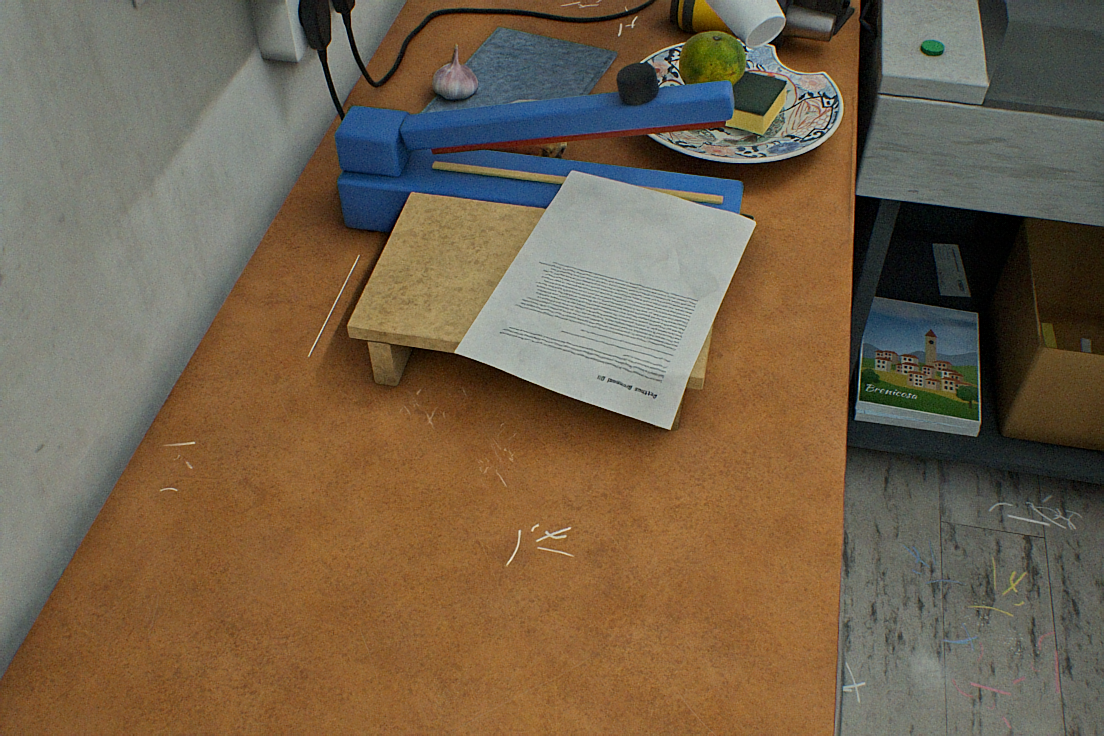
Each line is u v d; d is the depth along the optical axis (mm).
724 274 1073
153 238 1038
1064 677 1827
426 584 928
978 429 1994
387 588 926
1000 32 1497
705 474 1005
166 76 1016
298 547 955
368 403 1069
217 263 1177
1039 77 1419
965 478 2117
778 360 1102
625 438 1035
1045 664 1844
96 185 931
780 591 919
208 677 870
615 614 906
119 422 1026
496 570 937
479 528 967
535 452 1025
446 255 1097
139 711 851
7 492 871
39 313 879
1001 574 1968
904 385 2044
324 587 927
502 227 1126
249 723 844
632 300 1049
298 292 1179
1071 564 1980
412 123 1161
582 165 1204
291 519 975
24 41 809
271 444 1034
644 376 988
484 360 999
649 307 1042
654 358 995
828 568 934
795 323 1138
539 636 893
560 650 884
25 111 823
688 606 911
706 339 1013
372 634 896
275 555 949
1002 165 1450
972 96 1387
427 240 1114
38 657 883
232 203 1190
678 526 966
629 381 990
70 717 847
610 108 1086
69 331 924
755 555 944
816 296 1166
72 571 939
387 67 1485
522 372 996
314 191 1299
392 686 864
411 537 961
